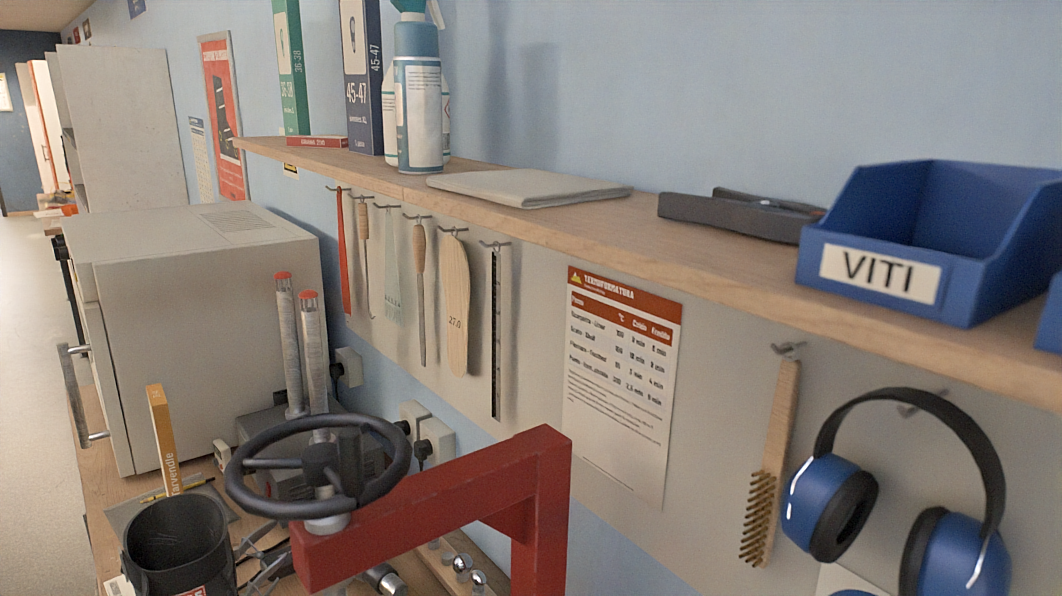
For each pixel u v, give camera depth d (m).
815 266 0.412
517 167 0.998
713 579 0.806
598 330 0.890
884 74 0.554
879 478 0.609
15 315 5.087
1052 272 0.416
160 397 1.263
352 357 1.683
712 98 0.695
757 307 0.420
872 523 0.623
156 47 3.214
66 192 5.231
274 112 1.906
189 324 1.511
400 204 1.317
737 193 0.616
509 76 0.972
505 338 1.091
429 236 1.242
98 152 2.969
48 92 6.162
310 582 0.663
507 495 0.808
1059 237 0.404
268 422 1.556
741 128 0.674
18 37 8.184
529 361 1.045
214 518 0.940
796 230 0.519
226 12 2.115
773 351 0.614
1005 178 0.457
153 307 1.454
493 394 1.100
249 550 1.318
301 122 1.372
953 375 0.333
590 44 0.826
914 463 0.580
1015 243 0.357
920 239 0.510
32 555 2.551
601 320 0.882
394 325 1.454
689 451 0.799
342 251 1.549
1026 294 0.395
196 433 1.589
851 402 0.548
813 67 0.602
